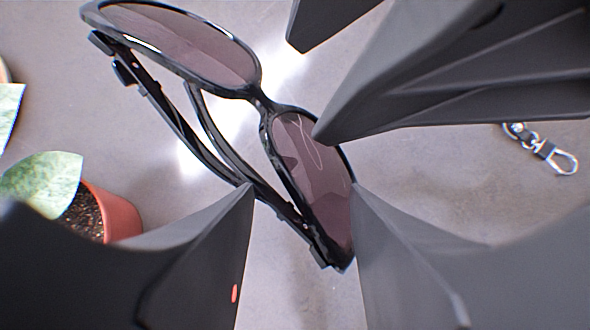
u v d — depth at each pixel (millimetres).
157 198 410
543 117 92
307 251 395
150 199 411
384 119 111
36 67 441
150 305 54
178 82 431
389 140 411
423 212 397
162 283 58
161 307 58
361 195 119
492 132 408
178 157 417
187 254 69
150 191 412
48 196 274
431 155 407
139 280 52
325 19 128
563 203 394
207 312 84
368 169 407
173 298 63
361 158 409
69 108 431
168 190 411
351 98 91
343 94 94
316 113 419
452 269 55
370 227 105
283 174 117
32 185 274
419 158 407
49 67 440
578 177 397
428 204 399
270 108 128
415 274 69
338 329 382
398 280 80
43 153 280
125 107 429
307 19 125
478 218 394
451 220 395
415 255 68
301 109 145
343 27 134
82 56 441
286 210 147
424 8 61
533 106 93
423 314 65
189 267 70
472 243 70
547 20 76
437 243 70
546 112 92
